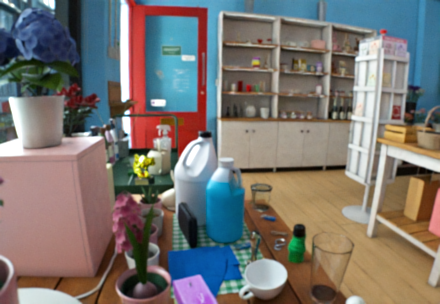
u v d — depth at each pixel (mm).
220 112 3484
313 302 560
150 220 444
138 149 1936
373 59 1968
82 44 1792
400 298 1287
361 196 2819
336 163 3807
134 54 3239
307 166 3807
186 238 795
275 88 3594
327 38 3565
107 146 1443
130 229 451
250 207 1085
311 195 2862
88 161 634
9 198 549
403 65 1944
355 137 2275
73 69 620
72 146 635
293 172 3726
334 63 3680
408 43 3978
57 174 556
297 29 3653
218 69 3509
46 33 503
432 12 3766
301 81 3835
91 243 625
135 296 481
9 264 287
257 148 3564
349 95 3798
